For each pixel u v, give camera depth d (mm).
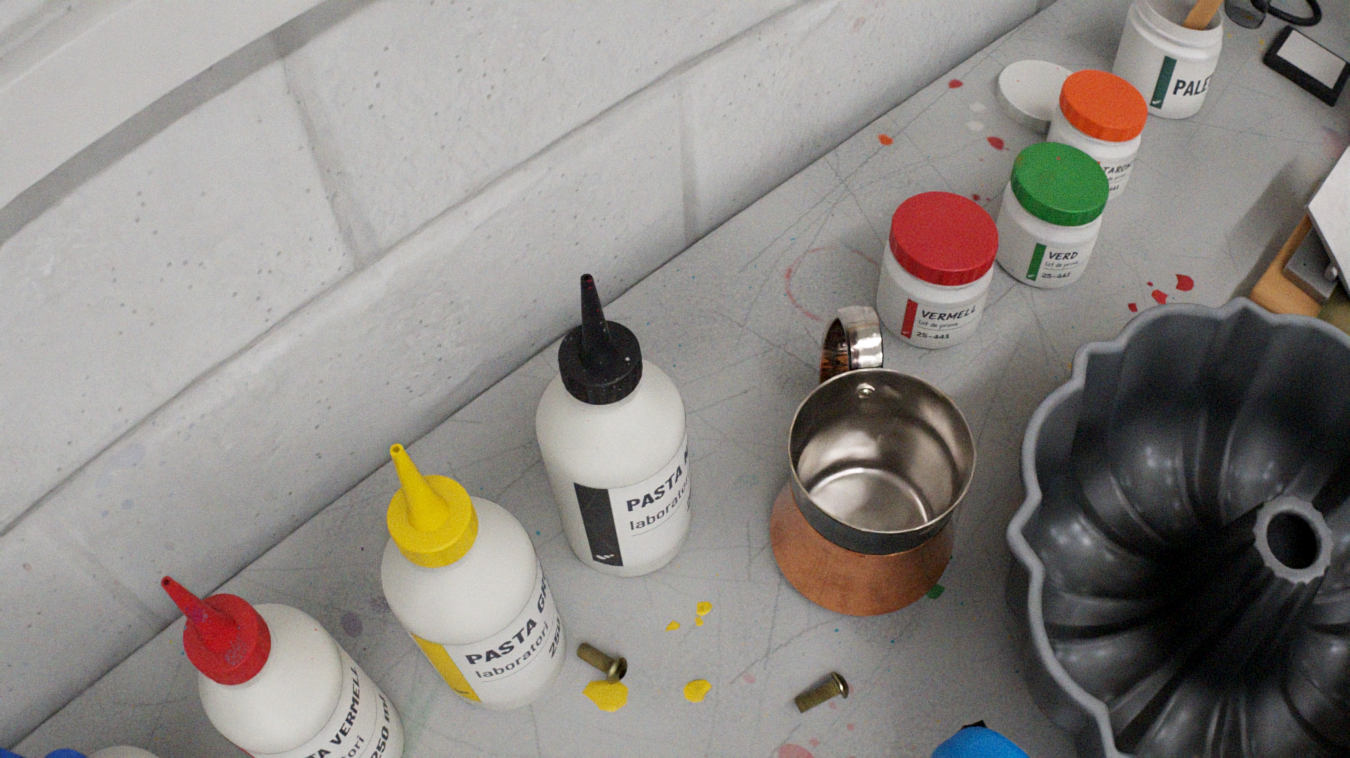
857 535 409
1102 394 456
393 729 421
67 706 443
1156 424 494
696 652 462
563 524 474
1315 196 529
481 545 369
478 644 377
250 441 477
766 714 443
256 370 453
